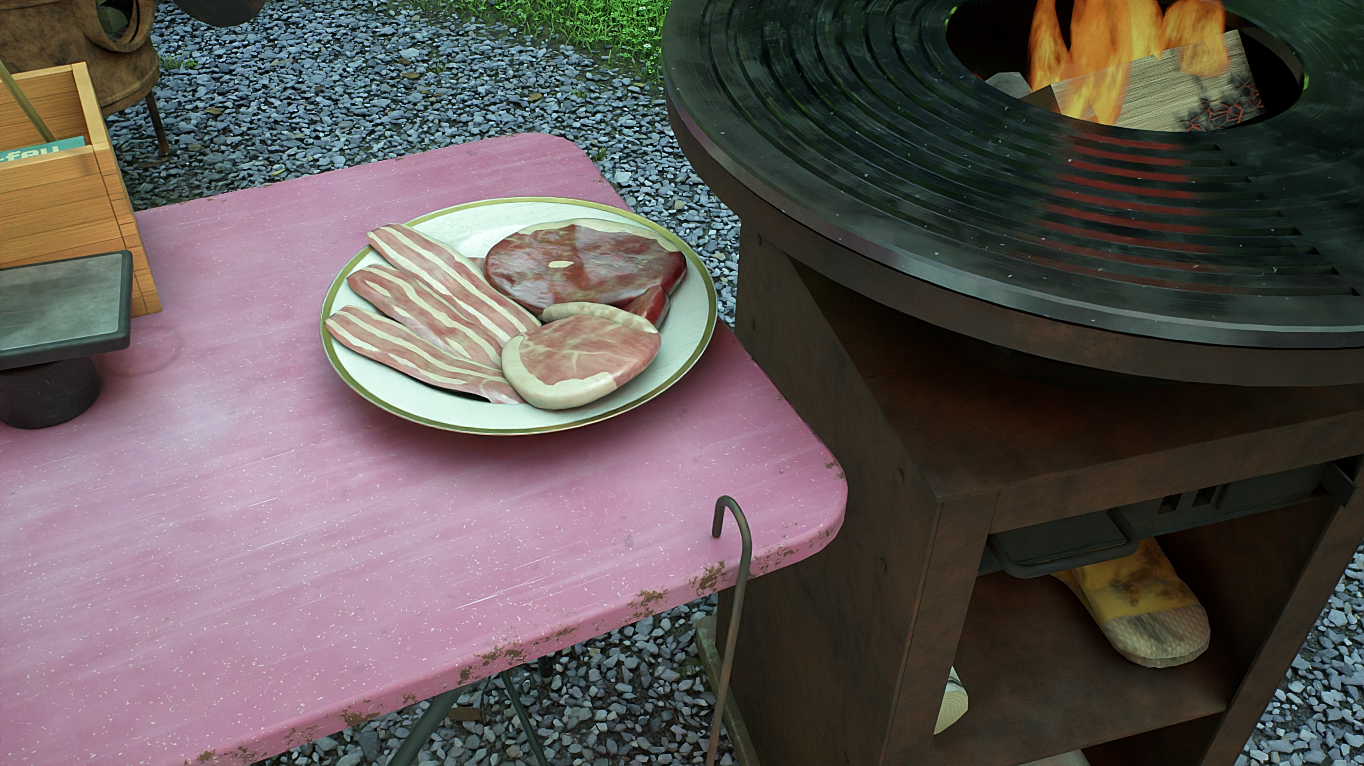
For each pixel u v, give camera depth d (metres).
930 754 1.052
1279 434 0.835
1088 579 1.162
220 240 0.949
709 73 0.798
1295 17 0.878
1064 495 0.809
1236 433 0.813
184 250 0.938
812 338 0.955
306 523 0.722
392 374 0.772
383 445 0.775
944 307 0.644
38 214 0.796
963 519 0.794
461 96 2.666
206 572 0.692
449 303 0.840
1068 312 0.609
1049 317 0.621
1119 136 0.736
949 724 1.065
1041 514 0.815
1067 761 1.287
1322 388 0.851
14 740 0.606
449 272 0.858
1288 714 1.480
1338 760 1.437
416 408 0.744
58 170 0.785
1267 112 0.992
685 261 0.850
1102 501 0.826
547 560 0.704
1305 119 0.758
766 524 0.730
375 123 2.581
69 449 0.767
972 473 0.778
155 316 0.873
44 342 0.730
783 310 1.014
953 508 0.783
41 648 0.649
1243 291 0.618
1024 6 1.074
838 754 1.071
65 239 0.814
